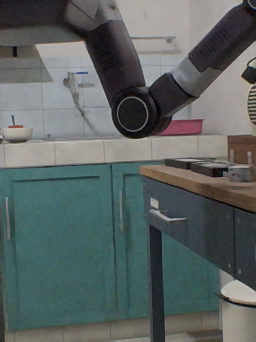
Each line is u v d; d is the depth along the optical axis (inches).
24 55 124.14
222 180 50.26
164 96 44.64
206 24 119.74
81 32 40.58
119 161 105.42
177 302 109.43
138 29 128.19
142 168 69.15
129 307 107.80
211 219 47.32
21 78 124.03
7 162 101.82
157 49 129.26
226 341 82.40
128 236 106.84
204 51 42.86
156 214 56.80
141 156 106.09
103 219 105.44
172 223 52.73
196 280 109.81
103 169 104.82
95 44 46.44
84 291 106.05
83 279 105.86
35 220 103.56
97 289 106.46
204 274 110.02
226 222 44.18
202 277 109.99
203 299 110.33
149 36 125.33
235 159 68.36
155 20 128.74
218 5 112.88
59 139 120.80
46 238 104.13
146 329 109.38
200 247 50.34
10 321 103.65
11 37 39.35
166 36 125.94
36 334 105.66
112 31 45.82
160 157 106.75
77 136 127.03
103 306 106.89
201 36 122.98
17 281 103.72
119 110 46.06
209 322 111.57
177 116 130.79
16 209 102.82
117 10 47.48
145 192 68.51
